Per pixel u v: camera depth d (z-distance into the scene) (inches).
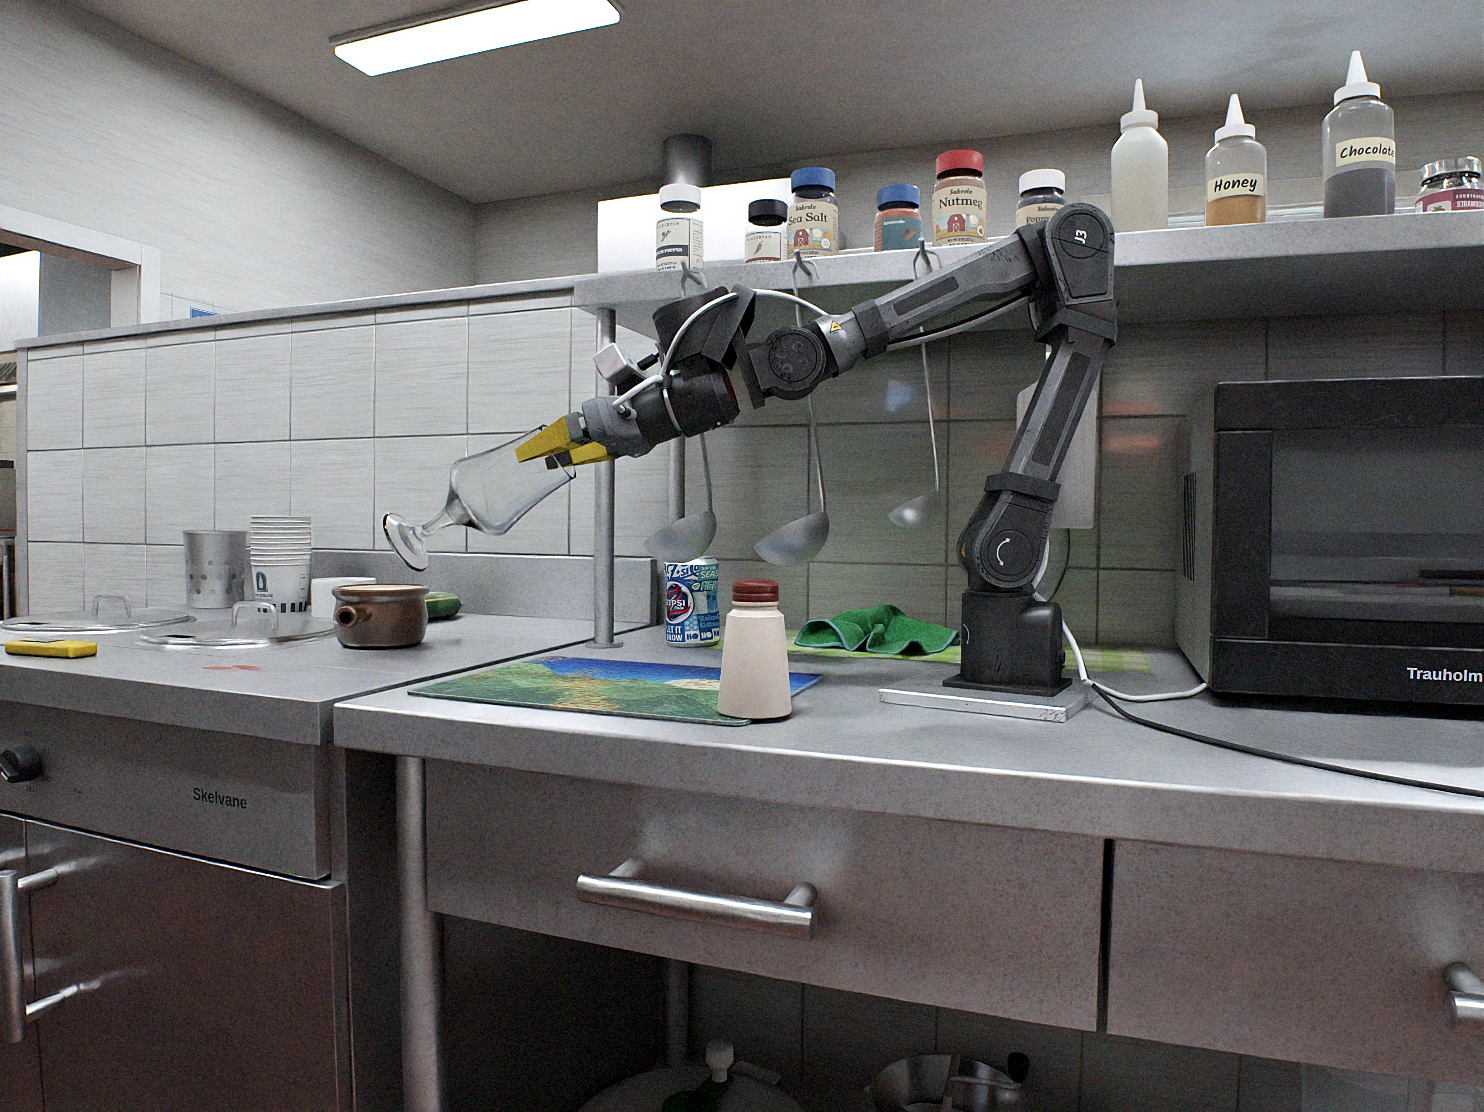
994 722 29.61
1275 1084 46.20
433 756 30.15
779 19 138.09
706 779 26.81
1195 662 36.73
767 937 27.44
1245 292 40.52
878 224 46.76
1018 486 31.89
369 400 65.26
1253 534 31.31
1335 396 30.33
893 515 38.29
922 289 32.58
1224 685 31.73
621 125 177.26
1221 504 31.64
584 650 44.99
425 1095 32.86
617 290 44.58
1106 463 48.60
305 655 42.17
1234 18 133.76
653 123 176.33
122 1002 36.63
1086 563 49.06
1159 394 47.61
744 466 55.61
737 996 56.53
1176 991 23.55
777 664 29.53
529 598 59.43
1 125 121.16
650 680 36.06
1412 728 28.38
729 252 161.69
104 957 36.92
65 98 129.37
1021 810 23.77
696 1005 57.51
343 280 183.09
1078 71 152.48
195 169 150.58
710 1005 57.17
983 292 32.79
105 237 135.68
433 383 63.30
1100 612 48.86
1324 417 30.46
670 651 44.95
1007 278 32.49
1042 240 32.19
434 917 32.96
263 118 163.16
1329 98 158.29
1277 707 31.87
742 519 55.73
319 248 176.91
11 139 122.55
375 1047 34.41
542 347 60.25
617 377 33.22
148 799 35.69
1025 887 24.84
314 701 31.89
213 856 34.49
